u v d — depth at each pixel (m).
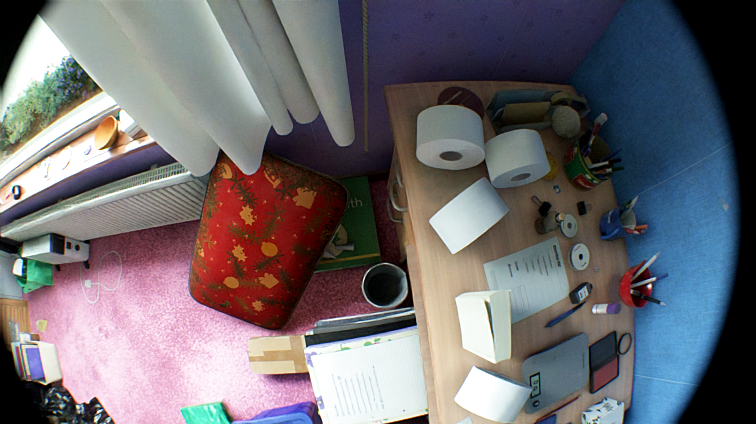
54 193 0.863
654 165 0.487
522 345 0.576
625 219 0.585
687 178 0.374
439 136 0.555
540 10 0.505
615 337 0.555
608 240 0.615
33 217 0.865
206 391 1.224
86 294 1.331
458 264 0.625
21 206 0.828
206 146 0.697
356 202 1.354
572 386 0.517
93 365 1.210
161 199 1.016
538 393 0.520
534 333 0.581
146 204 1.033
